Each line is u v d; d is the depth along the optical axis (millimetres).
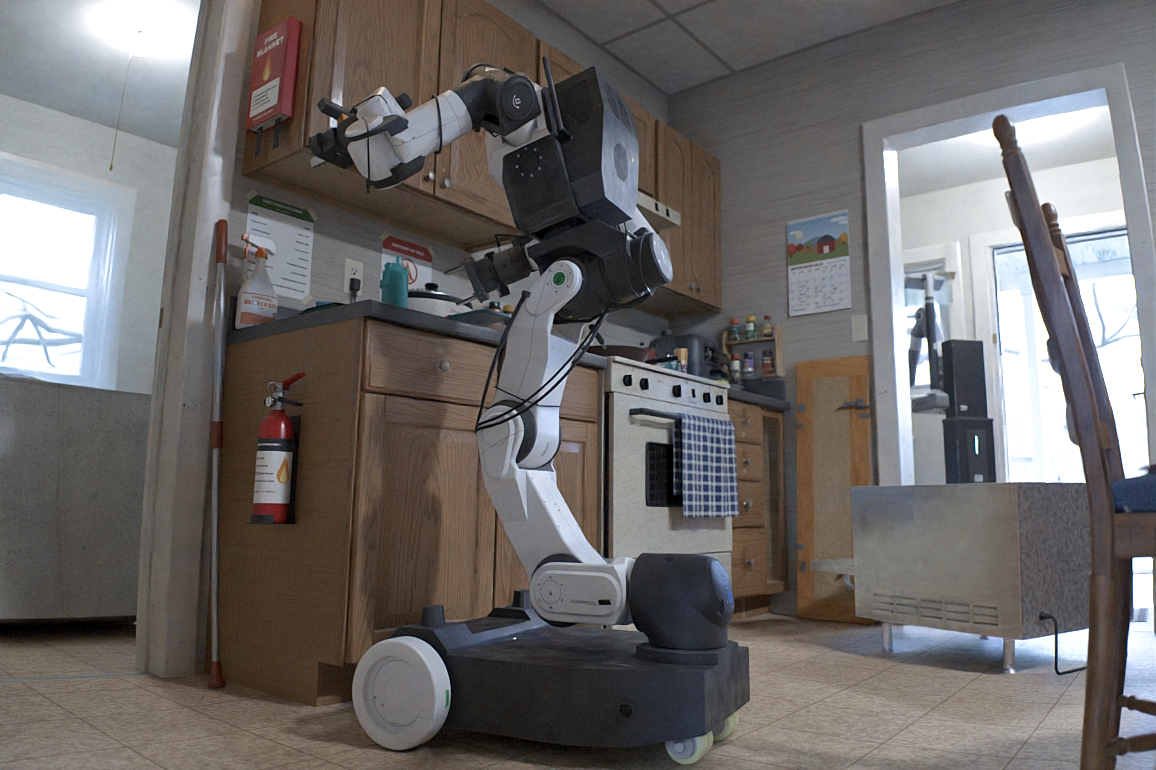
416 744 1488
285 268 2436
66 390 2646
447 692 1510
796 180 3789
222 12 2327
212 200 2256
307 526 1922
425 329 2035
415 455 1965
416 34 2504
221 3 2344
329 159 1936
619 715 1422
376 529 1857
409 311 1970
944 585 2392
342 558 1826
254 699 1864
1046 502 2250
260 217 2386
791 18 3598
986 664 2354
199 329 2195
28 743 1339
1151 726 1520
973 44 3361
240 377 2199
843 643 2782
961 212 5116
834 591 3323
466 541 2070
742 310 3868
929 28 3489
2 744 1318
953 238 5126
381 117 1615
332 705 1839
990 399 4854
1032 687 2003
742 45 3821
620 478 2547
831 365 3529
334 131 1900
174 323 2219
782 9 3533
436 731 1509
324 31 2232
